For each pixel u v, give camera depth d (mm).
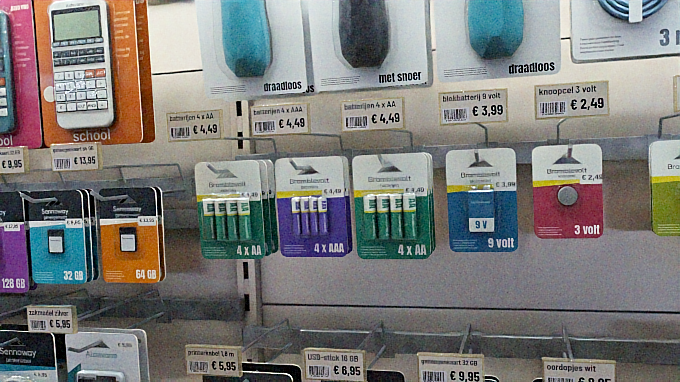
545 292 892
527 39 731
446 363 638
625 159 817
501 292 908
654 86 845
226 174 802
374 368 961
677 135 799
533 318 897
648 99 848
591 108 593
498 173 703
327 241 767
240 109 1020
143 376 863
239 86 822
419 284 939
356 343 921
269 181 812
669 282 849
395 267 947
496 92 615
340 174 754
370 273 958
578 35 681
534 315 897
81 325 1098
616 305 867
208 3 813
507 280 905
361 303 963
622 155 817
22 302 1072
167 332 1054
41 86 863
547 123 883
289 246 781
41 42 858
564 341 839
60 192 854
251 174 769
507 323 907
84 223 862
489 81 902
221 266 1023
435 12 753
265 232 797
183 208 1037
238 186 776
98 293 1086
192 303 989
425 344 894
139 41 854
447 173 718
